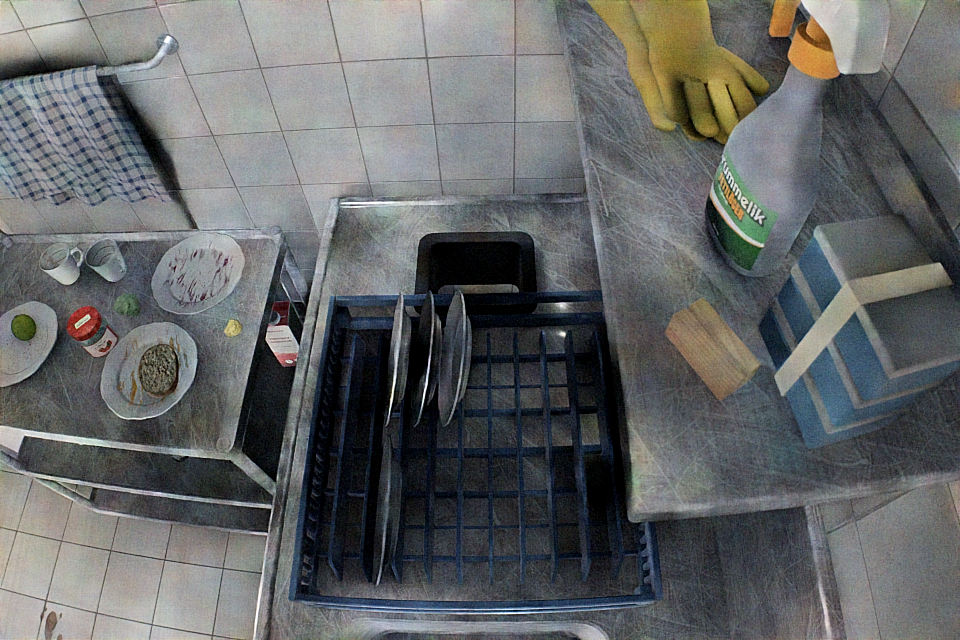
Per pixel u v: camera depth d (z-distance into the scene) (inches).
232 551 63.12
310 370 40.77
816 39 11.46
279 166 48.07
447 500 34.68
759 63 22.90
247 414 39.50
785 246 15.04
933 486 15.27
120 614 57.60
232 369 41.41
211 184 49.77
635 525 32.24
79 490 67.41
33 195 45.50
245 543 63.78
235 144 46.13
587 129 20.52
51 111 38.69
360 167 48.11
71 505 66.11
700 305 14.68
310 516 31.96
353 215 49.80
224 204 51.80
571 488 34.74
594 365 38.60
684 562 31.26
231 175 48.90
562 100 42.47
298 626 29.94
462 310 35.76
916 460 12.36
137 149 43.42
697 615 29.22
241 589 60.25
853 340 10.87
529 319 41.41
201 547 63.32
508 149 46.35
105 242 46.48
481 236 47.61
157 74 40.50
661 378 14.50
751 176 14.31
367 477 32.84
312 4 36.51
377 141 45.89
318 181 49.42
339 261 46.79
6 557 60.93
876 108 18.55
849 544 19.68
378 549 31.37
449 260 49.27
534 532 33.15
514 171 48.32
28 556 61.28
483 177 48.81
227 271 46.85
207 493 48.78
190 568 61.63
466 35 38.40
